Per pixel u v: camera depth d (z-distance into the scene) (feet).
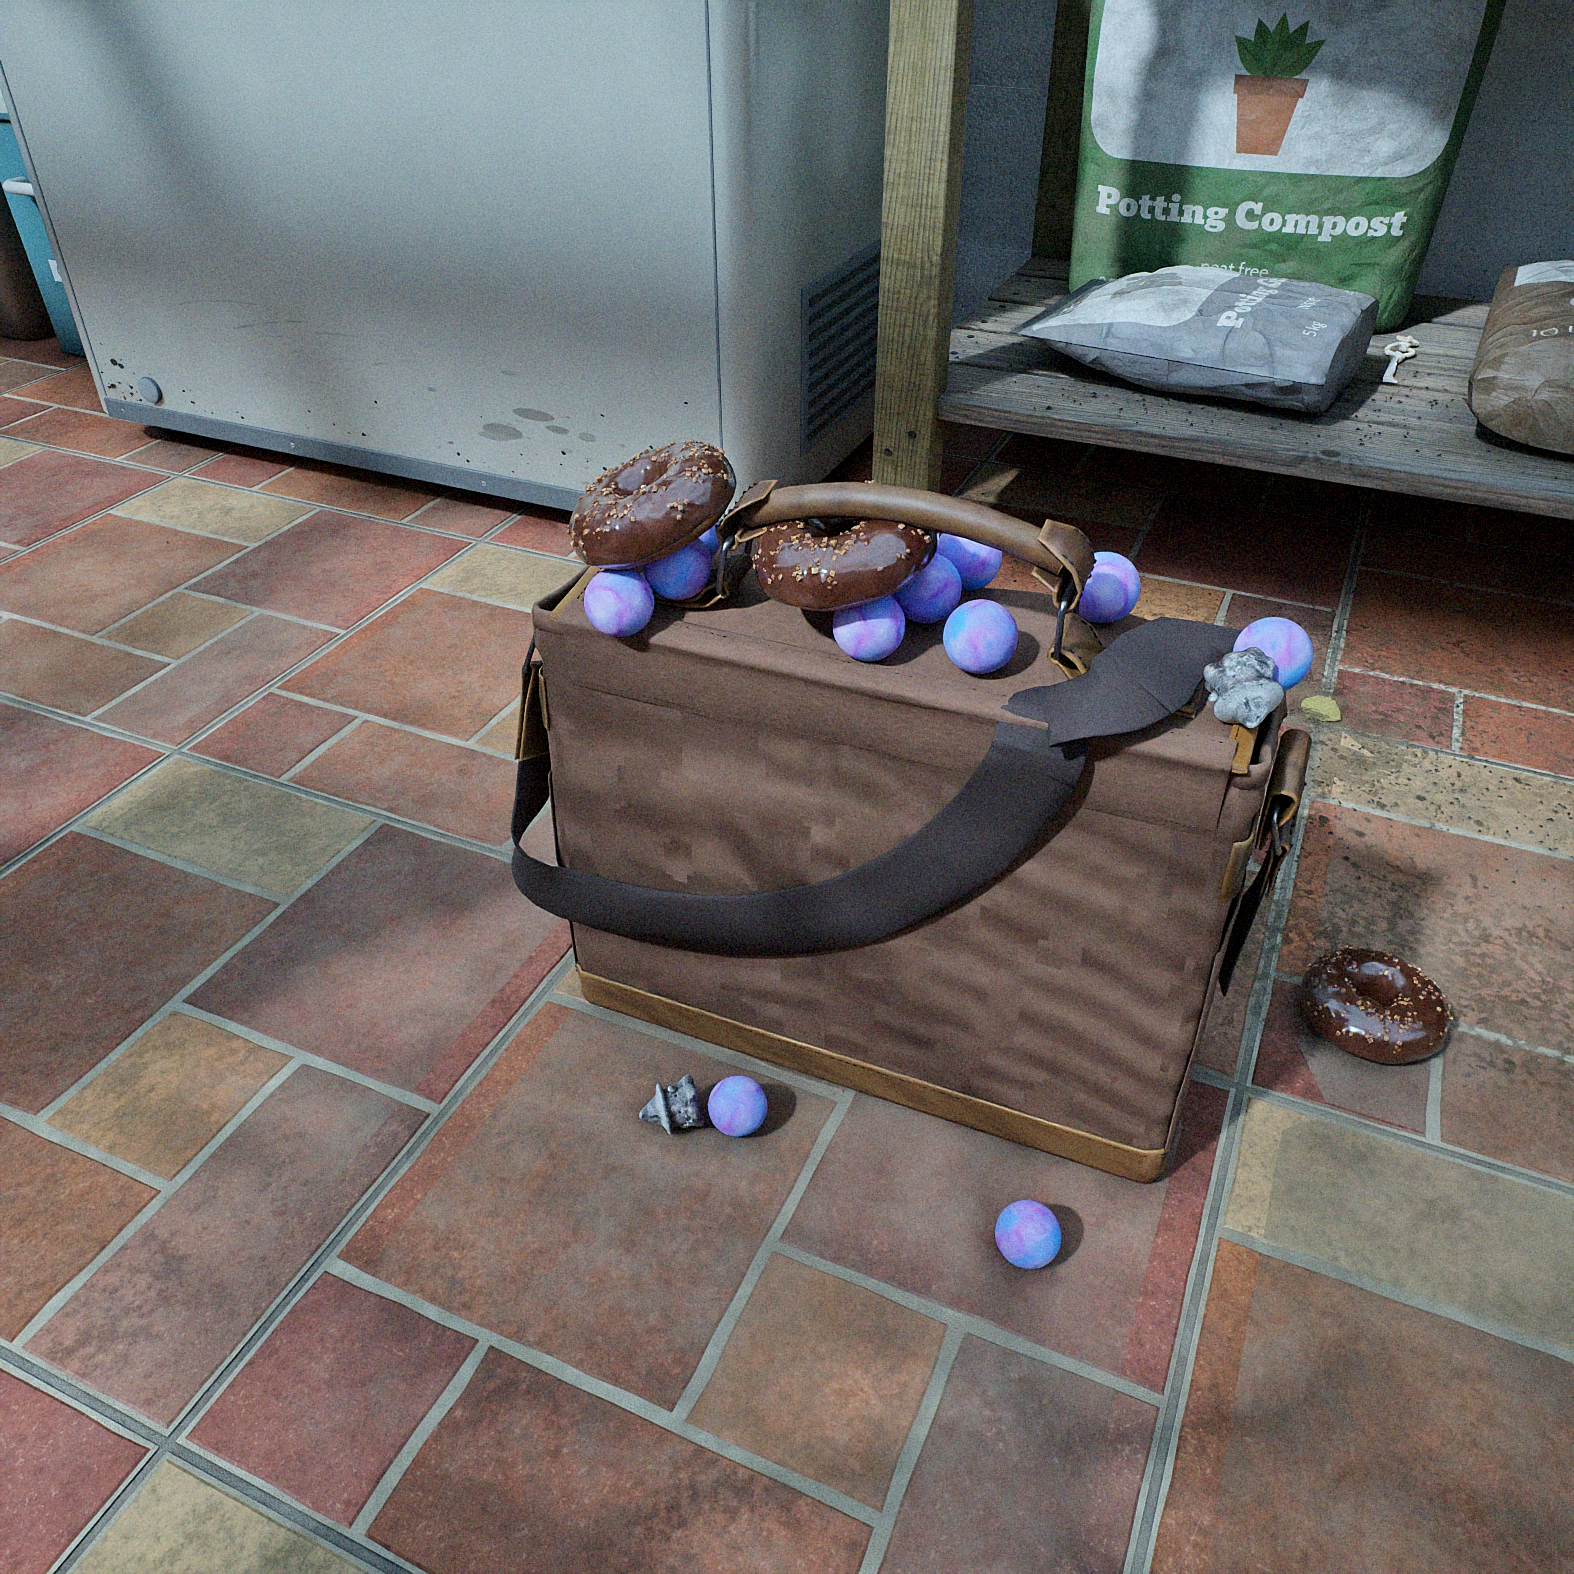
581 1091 2.685
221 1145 2.577
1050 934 2.204
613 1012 2.869
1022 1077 2.431
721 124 3.713
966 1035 2.420
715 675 2.203
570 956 3.017
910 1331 2.253
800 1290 2.317
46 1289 2.323
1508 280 4.212
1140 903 2.101
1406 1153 2.554
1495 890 3.185
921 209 3.766
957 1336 2.250
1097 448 5.469
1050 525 1.941
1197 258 4.591
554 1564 1.952
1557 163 4.723
